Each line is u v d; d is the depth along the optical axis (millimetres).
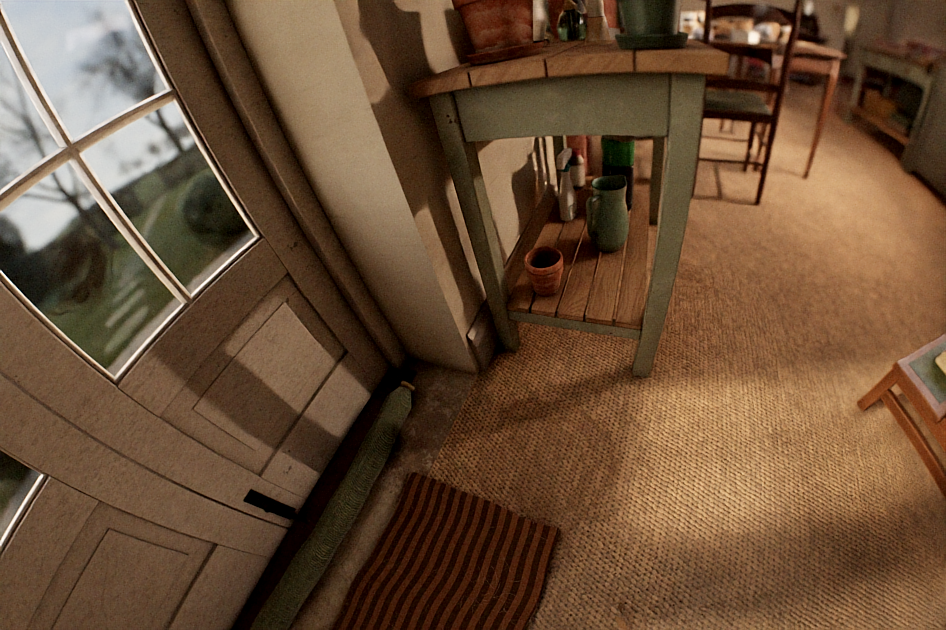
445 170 687
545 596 543
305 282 728
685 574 504
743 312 924
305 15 369
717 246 1168
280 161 575
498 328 957
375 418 942
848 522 440
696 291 1033
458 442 845
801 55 1015
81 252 313
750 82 975
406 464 824
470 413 902
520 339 1056
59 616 193
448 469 795
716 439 686
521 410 877
